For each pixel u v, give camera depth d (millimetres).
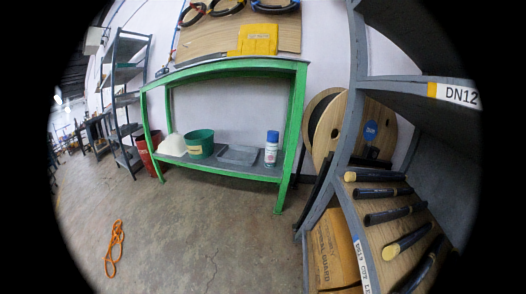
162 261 275
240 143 933
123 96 429
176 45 525
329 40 483
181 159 659
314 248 374
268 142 608
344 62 549
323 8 318
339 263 193
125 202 451
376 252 99
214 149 818
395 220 144
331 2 255
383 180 280
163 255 310
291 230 636
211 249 463
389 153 410
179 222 553
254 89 737
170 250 361
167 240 407
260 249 515
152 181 788
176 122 892
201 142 633
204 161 672
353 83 215
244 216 710
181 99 788
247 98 770
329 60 568
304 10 368
